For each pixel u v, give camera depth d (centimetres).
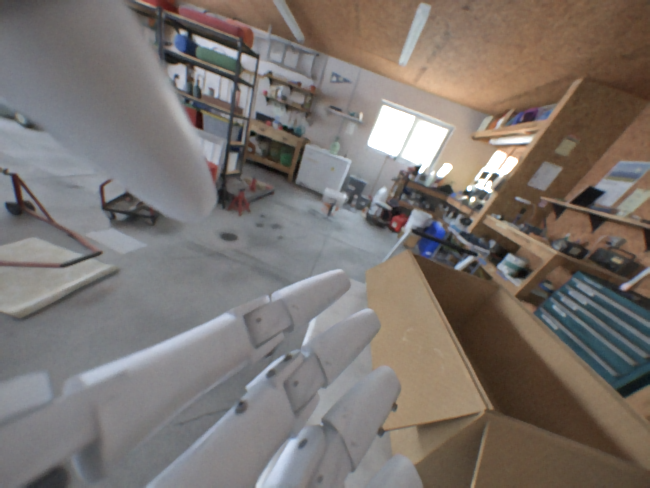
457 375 24.5
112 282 116.8
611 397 30.0
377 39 274.4
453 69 275.8
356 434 5.7
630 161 197.1
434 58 267.3
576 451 20.9
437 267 53.5
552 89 238.7
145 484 64.2
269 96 416.2
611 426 29.1
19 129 238.3
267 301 6.1
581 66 190.4
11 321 87.4
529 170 239.6
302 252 212.6
